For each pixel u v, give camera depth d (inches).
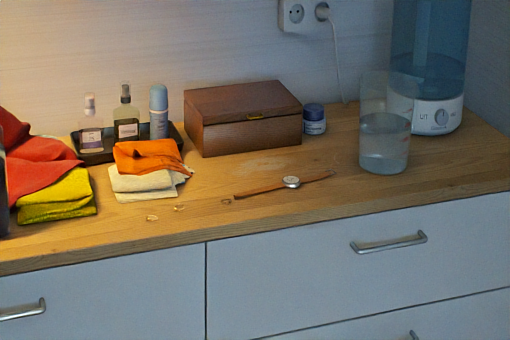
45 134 83.49
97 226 69.25
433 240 77.94
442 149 82.98
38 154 76.66
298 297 74.91
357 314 77.57
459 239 78.89
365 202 74.01
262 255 72.44
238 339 74.13
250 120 80.48
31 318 67.17
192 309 71.73
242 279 72.48
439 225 77.67
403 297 78.73
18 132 77.78
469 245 79.49
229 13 86.04
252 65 88.51
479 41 94.30
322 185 76.14
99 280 68.14
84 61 82.64
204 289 71.55
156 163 75.31
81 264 67.22
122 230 68.83
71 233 68.25
